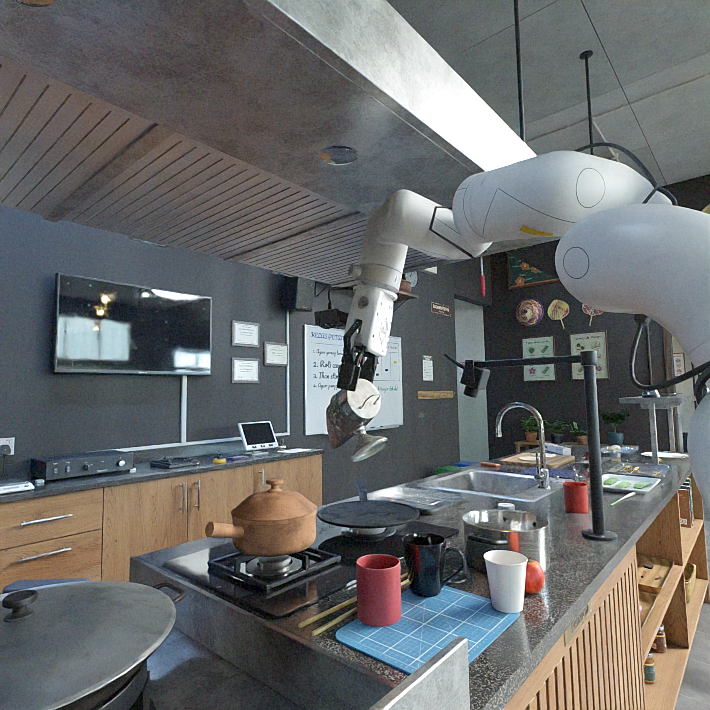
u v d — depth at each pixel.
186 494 2.626
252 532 1.021
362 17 0.607
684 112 4.127
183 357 3.091
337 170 0.855
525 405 1.998
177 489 2.588
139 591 0.796
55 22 0.508
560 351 6.310
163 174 0.872
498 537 1.037
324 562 1.075
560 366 6.300
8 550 2.000
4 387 2.418
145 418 2.959
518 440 6.626
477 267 6.706
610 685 1.122
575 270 0.396
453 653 0.558
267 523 1.015
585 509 1.543
